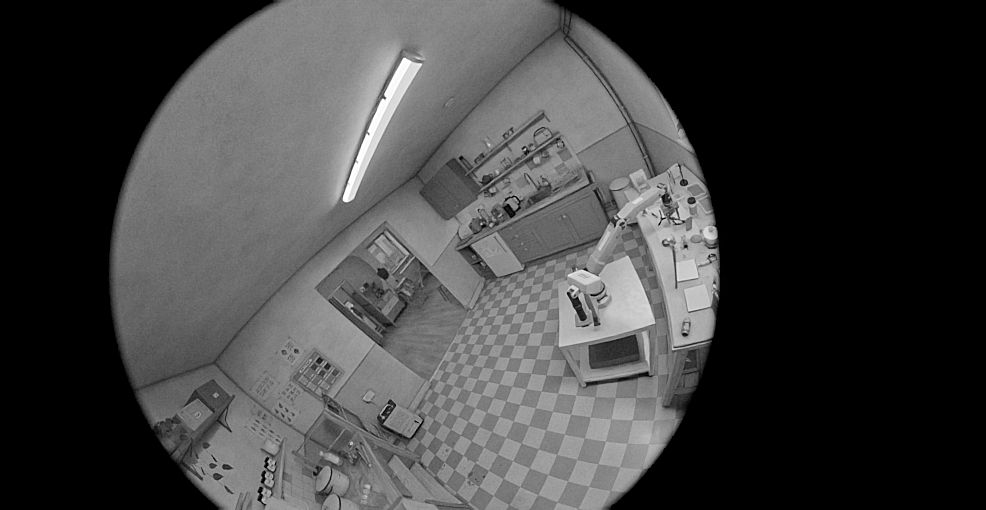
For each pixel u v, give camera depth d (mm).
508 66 1346
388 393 2302
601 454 627
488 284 3535
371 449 1232
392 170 2102
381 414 2040
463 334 2995
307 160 795
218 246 652
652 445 367
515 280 2963
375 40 410
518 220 2421
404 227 3061
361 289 5965
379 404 2206
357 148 1084
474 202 3237
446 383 2415
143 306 326
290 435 1464
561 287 1280
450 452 1519
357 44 388
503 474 1017
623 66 456
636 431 537
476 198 2855
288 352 1875
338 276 5840
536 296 2338
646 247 1058
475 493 1003
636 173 824
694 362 337
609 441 651
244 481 532
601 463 577
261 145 493
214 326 1050
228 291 984
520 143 2133
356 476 960
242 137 398
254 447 904
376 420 2125
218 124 289
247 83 263
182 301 578
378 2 249
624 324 698
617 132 1253
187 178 312
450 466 1378
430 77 868
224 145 360
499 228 2647
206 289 737
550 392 1319
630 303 728
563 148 1833
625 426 631
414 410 2382
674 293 412
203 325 884
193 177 331
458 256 3484
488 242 2964
